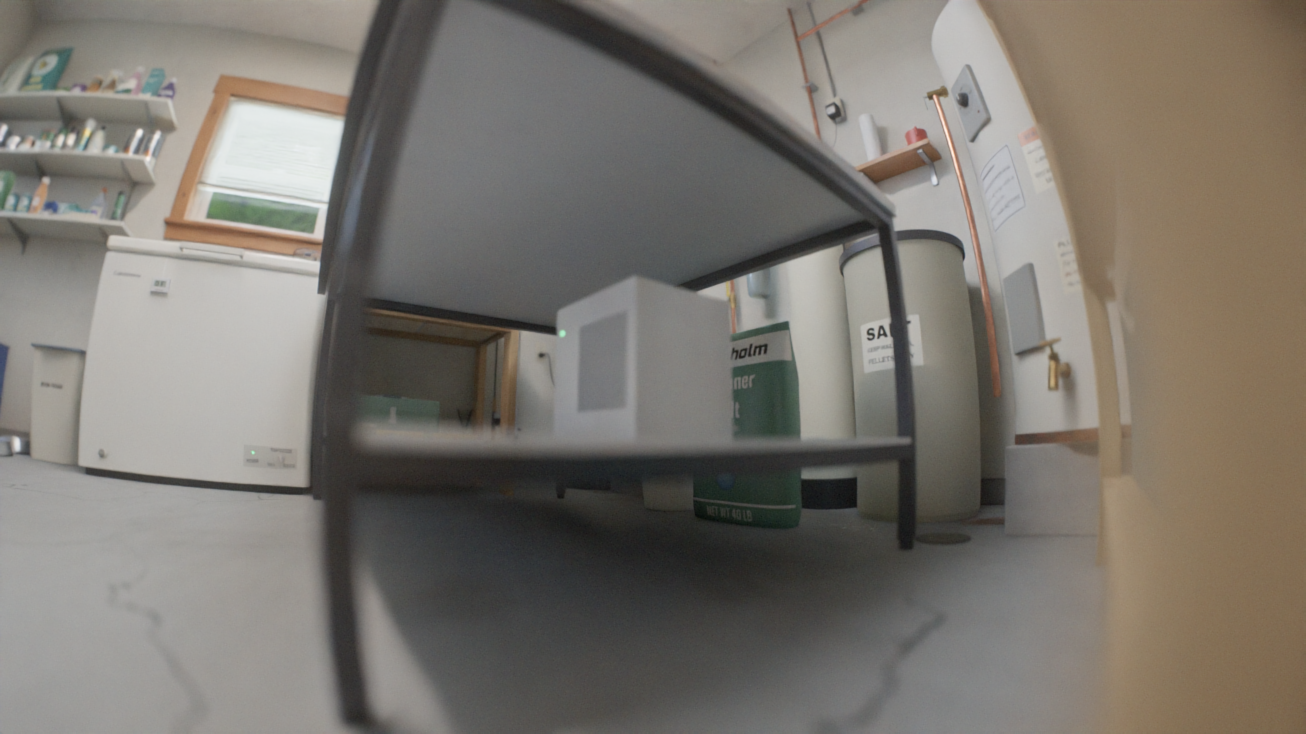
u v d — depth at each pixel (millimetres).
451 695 331
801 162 728
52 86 907
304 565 635
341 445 284
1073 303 715
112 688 168
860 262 1305
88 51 1083
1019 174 821
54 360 956
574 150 766
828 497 1495
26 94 744
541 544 1000
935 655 366
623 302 840
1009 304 907
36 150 865
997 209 927
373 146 313
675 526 1270
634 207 975
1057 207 734
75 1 841
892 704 296
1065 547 624
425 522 1173
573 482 391
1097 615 336
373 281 309
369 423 1767
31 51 771
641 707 335
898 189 1608
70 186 1161
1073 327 716
